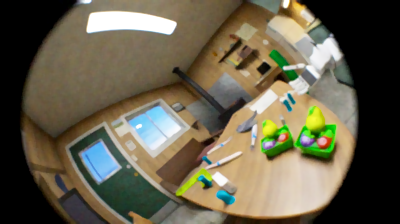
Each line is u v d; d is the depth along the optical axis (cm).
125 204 77.0
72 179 46.4
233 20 120.6
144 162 137.4
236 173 28.9
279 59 63.0
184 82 311.0
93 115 127.5
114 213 54.5
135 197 93.4
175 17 82.3
